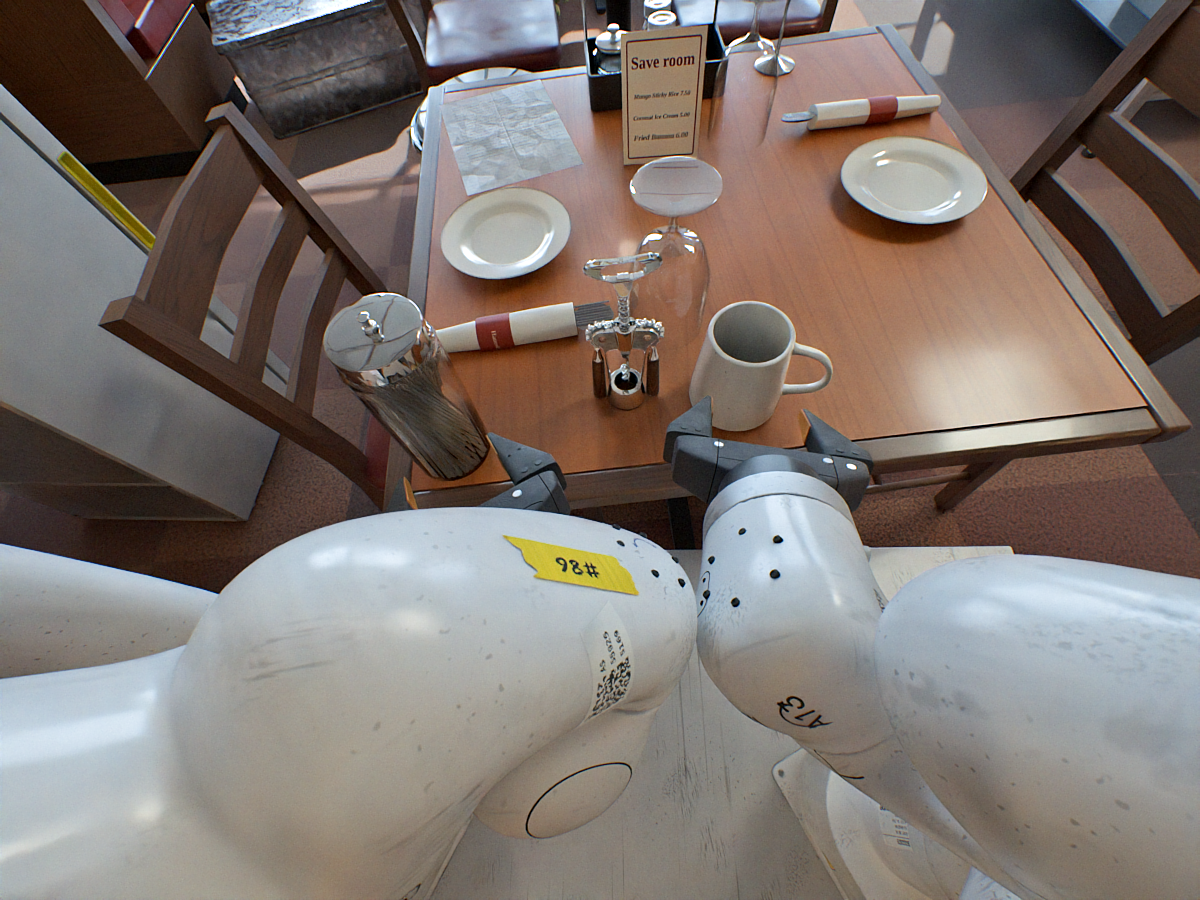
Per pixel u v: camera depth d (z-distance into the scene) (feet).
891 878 1.177
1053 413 1.549
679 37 1.905
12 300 2.667
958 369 1.647
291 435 2.326
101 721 0.313
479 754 0.349
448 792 0.339
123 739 0.310
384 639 0.326
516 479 1.052
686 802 1.484
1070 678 0.348
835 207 2.037
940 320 1.742
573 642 0.420
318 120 7.013
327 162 6.681
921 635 0.440
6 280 2.641
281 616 0.319
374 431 2.861
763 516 0.750
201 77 6.590
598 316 1.805
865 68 2.464
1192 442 4.008
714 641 0.659
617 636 0.463
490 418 1.702
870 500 3.998
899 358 1.684
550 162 2.316
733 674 0.634
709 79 2.361
